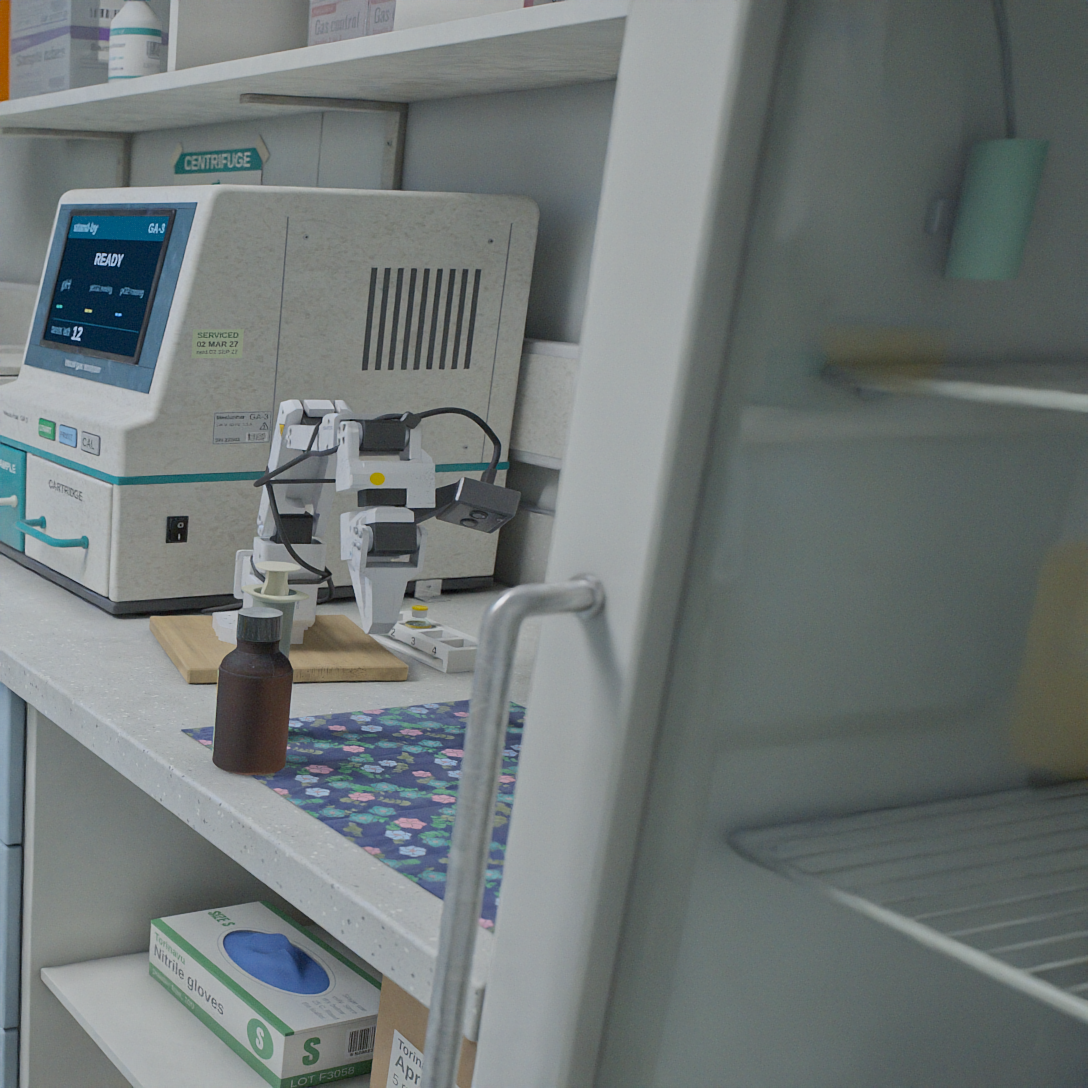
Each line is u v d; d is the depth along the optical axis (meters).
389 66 1.368
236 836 0.991
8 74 2.314
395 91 1.603
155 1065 1.353
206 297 1.388
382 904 0.858
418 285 1.463
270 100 1.673
